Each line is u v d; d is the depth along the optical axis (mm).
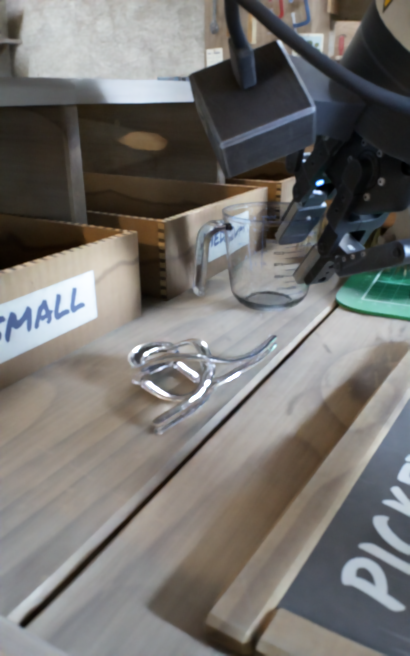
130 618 164
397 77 229
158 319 384
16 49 4024
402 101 194
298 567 172
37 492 216
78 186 398
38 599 172
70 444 246
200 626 162
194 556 187
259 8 189
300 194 346
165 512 206
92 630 160
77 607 168
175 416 235
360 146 291
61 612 166
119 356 329
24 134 395
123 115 606
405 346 343
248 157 235
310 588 166
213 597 171
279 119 223
